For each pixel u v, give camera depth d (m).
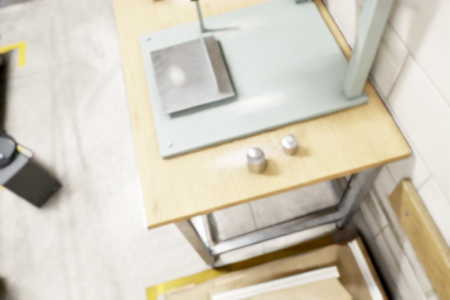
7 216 1.818
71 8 2.562
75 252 1.687
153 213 0.940
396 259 1.269
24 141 2.036
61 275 1.642
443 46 0.739
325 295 1.125
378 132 0.981
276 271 1.303
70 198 1.828
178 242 1.656
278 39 1.158
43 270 1.663
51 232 1.750
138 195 1.794
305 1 1.223
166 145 1.011
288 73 1.086
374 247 1.440
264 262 1.570
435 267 0.959
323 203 1.668
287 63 1.106
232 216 1.687
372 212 1.368
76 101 2.136
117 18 1.328
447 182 0.853
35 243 1.731
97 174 1.878
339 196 1.499
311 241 1.591
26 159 1.610
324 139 0.989
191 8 1.309
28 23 2.535
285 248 1.588
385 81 1.007
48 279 1.640
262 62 1.119
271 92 1.059
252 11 1.234
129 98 1.137
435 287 0.989
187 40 1.201
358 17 1.057
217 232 1.658
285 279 1.211
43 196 1.795
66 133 2.030
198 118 1.043
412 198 0.985
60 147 1.988
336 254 1.307
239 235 1.486
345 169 0.940
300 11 1.208
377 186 1.258
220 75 1.076
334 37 1.165
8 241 1.752
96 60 2.283
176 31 1.228
